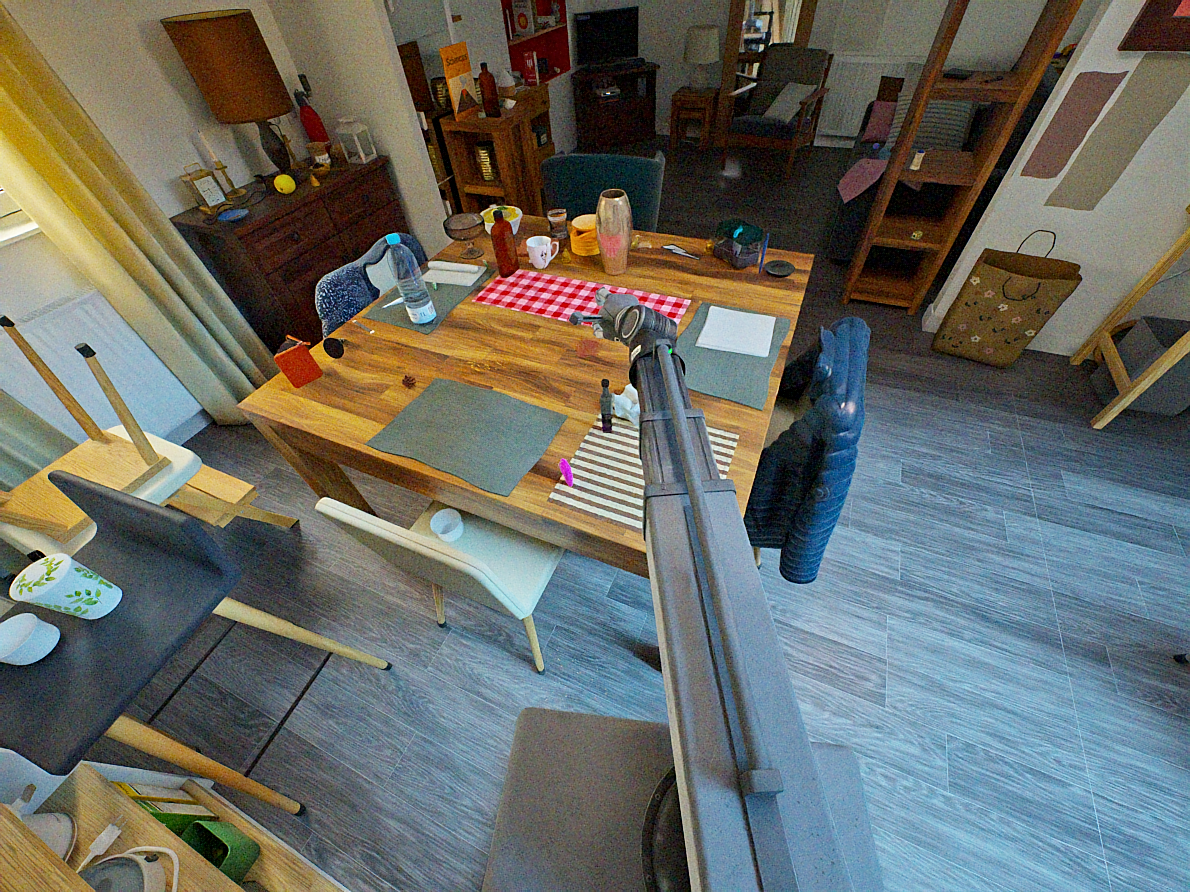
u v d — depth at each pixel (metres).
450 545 1.273
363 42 2.052
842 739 1.326
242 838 1.130
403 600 1.671
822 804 0.305
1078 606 1.535
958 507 1.805
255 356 2.299
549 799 0.439
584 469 1.053
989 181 2.417
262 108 1.879
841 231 2.855
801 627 1.537
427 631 1.592
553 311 1.486
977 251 2.198
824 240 3.277
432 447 1.120
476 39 3.276
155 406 2.047
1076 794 1.220
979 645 1.472
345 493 1.592
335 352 1.369
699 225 3.535
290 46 2.204
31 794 0.862
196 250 2.062
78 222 1.571
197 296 1.940
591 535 0.952
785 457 1.189
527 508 0.992
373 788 1.307
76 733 0.770
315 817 1.271
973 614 1.536
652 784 0.442
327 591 1.709
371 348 1.406
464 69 2.262
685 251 1.702
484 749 1.355
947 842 1.171
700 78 4.299
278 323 2.235
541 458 1.083
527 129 2.495
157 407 2.055
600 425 1.142
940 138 2.973
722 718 0.340
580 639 1.548
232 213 1.931
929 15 3.679
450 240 2.708
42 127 1.492
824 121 4.332
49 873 0.655
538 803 0.437
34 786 0.868
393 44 2.051
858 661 1.459
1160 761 1.256
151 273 1.787
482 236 1.876
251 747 1.390
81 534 1.298
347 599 1.685
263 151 2.248
